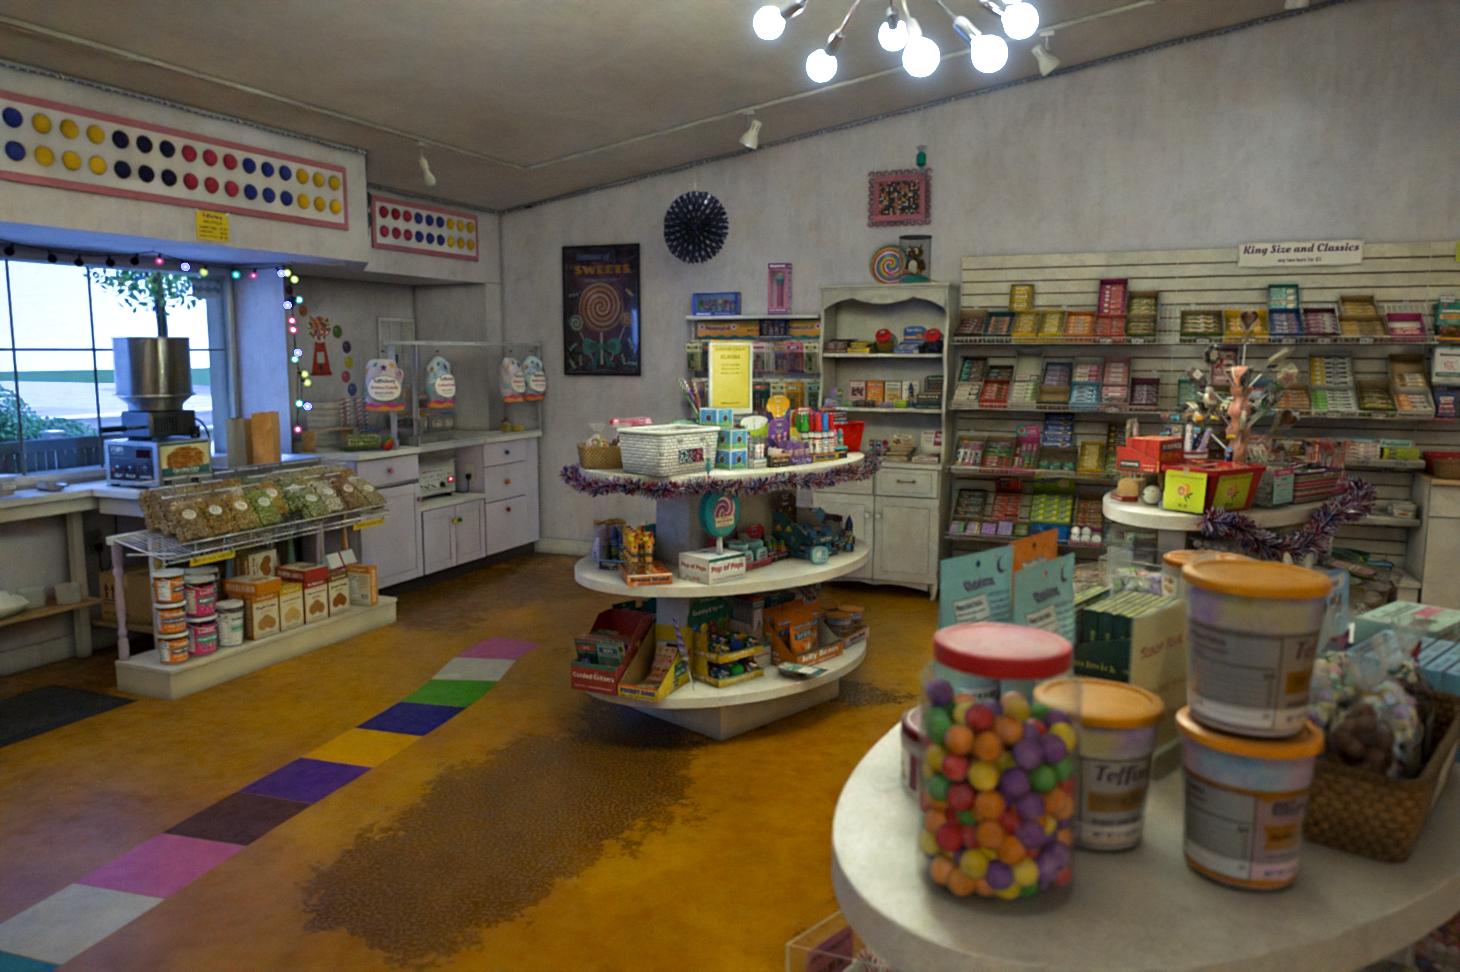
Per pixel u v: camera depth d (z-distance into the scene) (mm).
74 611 5102
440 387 6338
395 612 5812
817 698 4462
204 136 4722
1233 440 3317
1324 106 5567
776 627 4285
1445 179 5398
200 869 3041
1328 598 1328
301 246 5302
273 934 2705
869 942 867
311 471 5586
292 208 5218
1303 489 3105
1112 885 894
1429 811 1009
